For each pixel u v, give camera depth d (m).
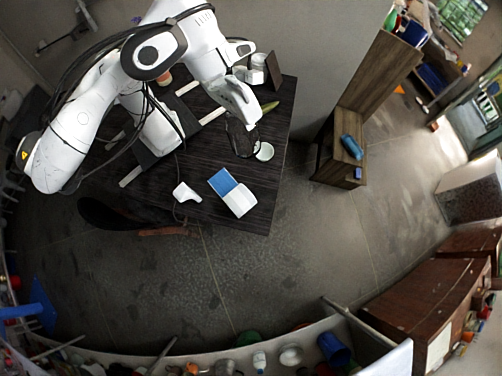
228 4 0.515
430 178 1.471
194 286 1.222
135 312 1.138
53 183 0.228
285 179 1.428
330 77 0.795
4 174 0.948
